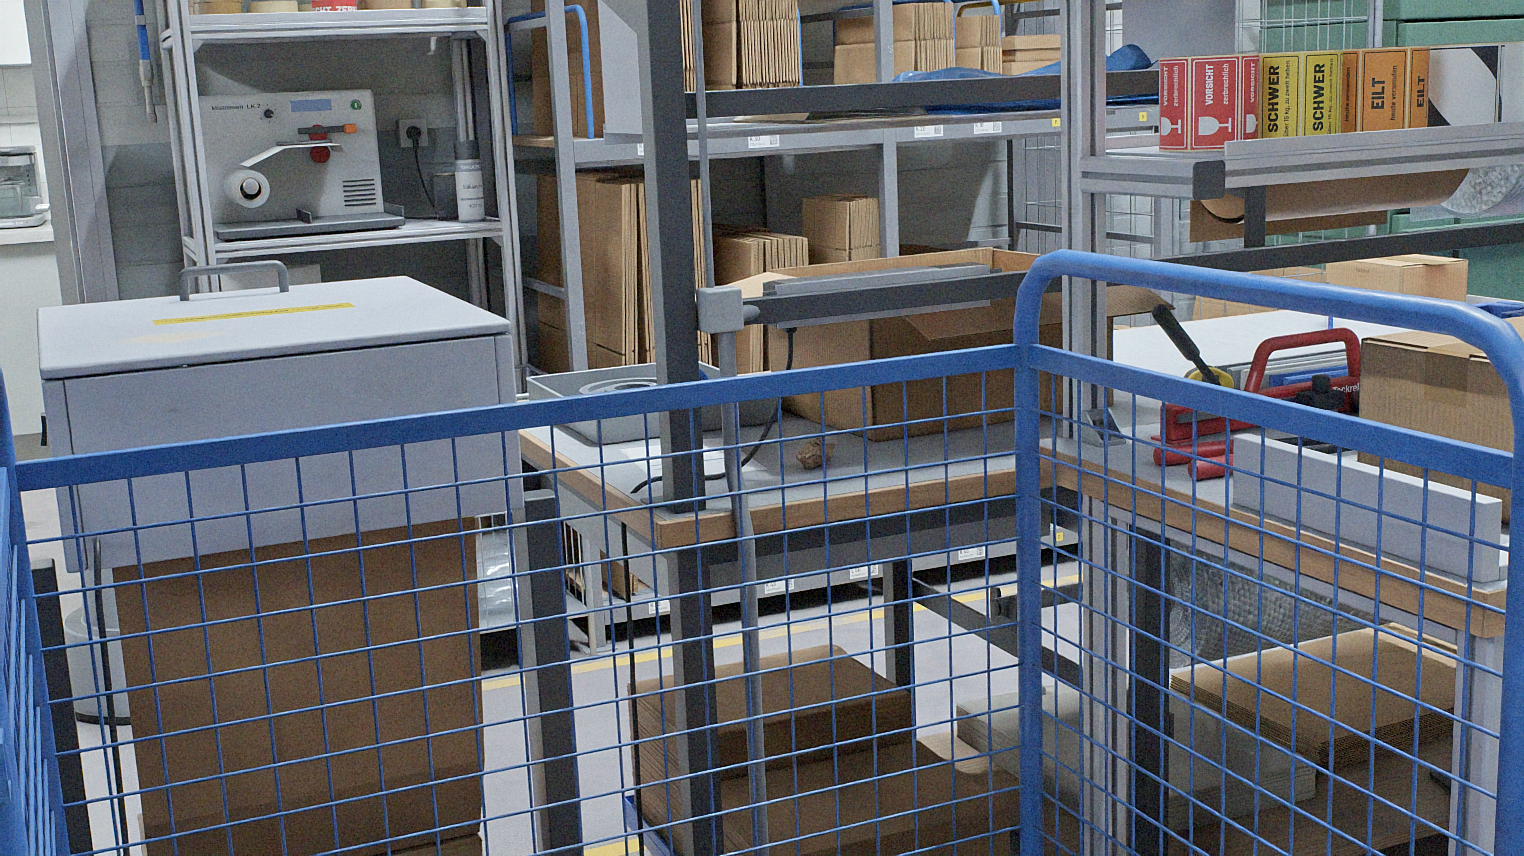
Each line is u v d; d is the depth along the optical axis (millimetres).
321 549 1779
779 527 1964
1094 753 2044
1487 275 4981
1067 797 2676
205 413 1648
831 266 2538
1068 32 1917
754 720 1971
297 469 1567
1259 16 5501
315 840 1919
